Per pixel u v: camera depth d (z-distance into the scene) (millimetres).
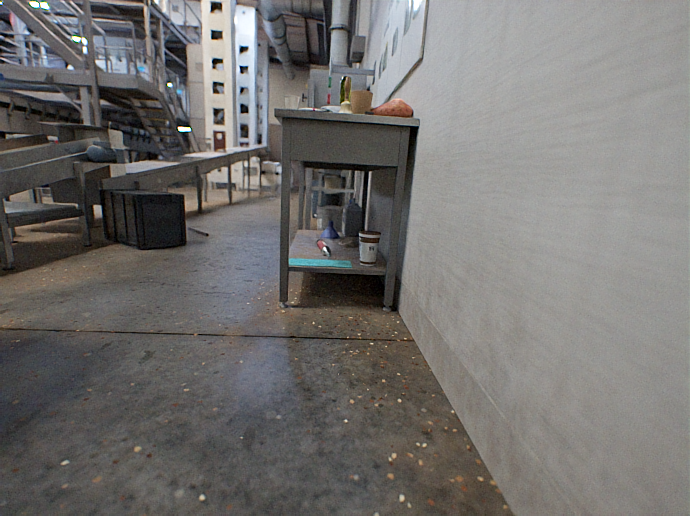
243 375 1093
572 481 531
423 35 1435
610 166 486
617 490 453
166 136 9937
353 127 1486
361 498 696
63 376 1033
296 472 747
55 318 1412
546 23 643
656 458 404
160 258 2444
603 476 475
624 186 462
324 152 1505
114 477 709
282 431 865
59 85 7655
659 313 408
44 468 720
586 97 536
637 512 424
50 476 703
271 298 1787
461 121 1022
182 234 2904
